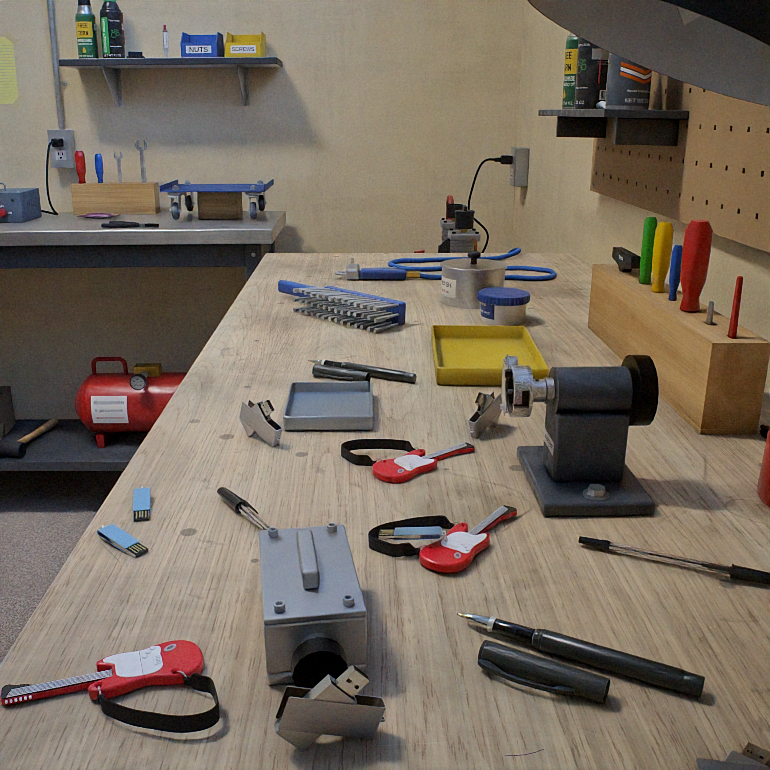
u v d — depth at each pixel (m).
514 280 1.532
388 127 2.558
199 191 2.283
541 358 0.972
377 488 0.683
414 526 0.613
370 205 2.635
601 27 0.385
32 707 0.424
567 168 1.962
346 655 0.447
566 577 0.552
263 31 2.455
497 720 0.420
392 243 2.677
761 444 0.776
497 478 0.703
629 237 1.513
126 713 0.409
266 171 2.590
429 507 0.651
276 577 0.470
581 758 0.394
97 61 2.309
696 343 0.806
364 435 0.795
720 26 0.374
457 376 0.934
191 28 2.445
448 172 2.609
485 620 0.489
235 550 0.585
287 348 1.085
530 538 0.603
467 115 2.554
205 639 0.484
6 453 2.430
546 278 1.530
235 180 2.595
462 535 0.589
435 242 2.680
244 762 0.391
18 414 2.826
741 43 0.371
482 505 0.654
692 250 0.863
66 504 2.591
